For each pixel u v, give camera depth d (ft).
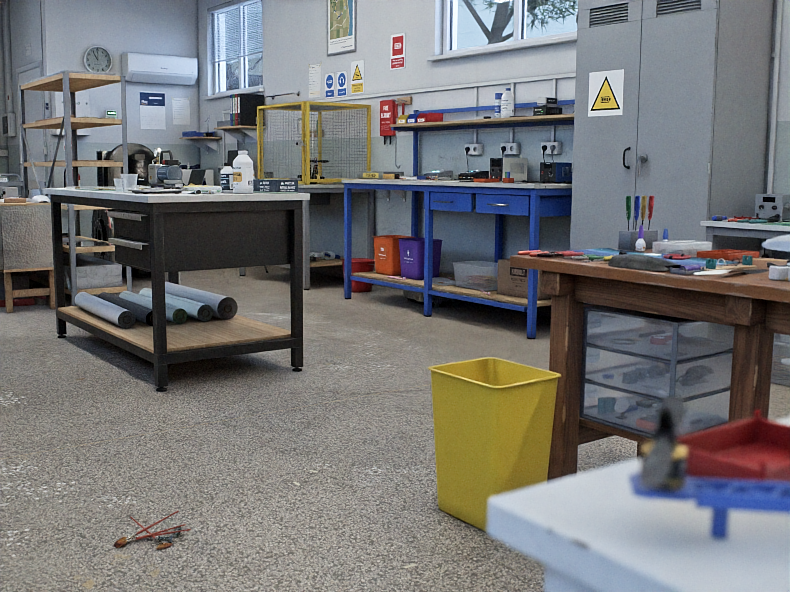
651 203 9.736
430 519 8.180
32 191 22.679
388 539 7.727
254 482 9.107
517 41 20.121
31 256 19.558
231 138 31.405
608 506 1.967
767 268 7.850
